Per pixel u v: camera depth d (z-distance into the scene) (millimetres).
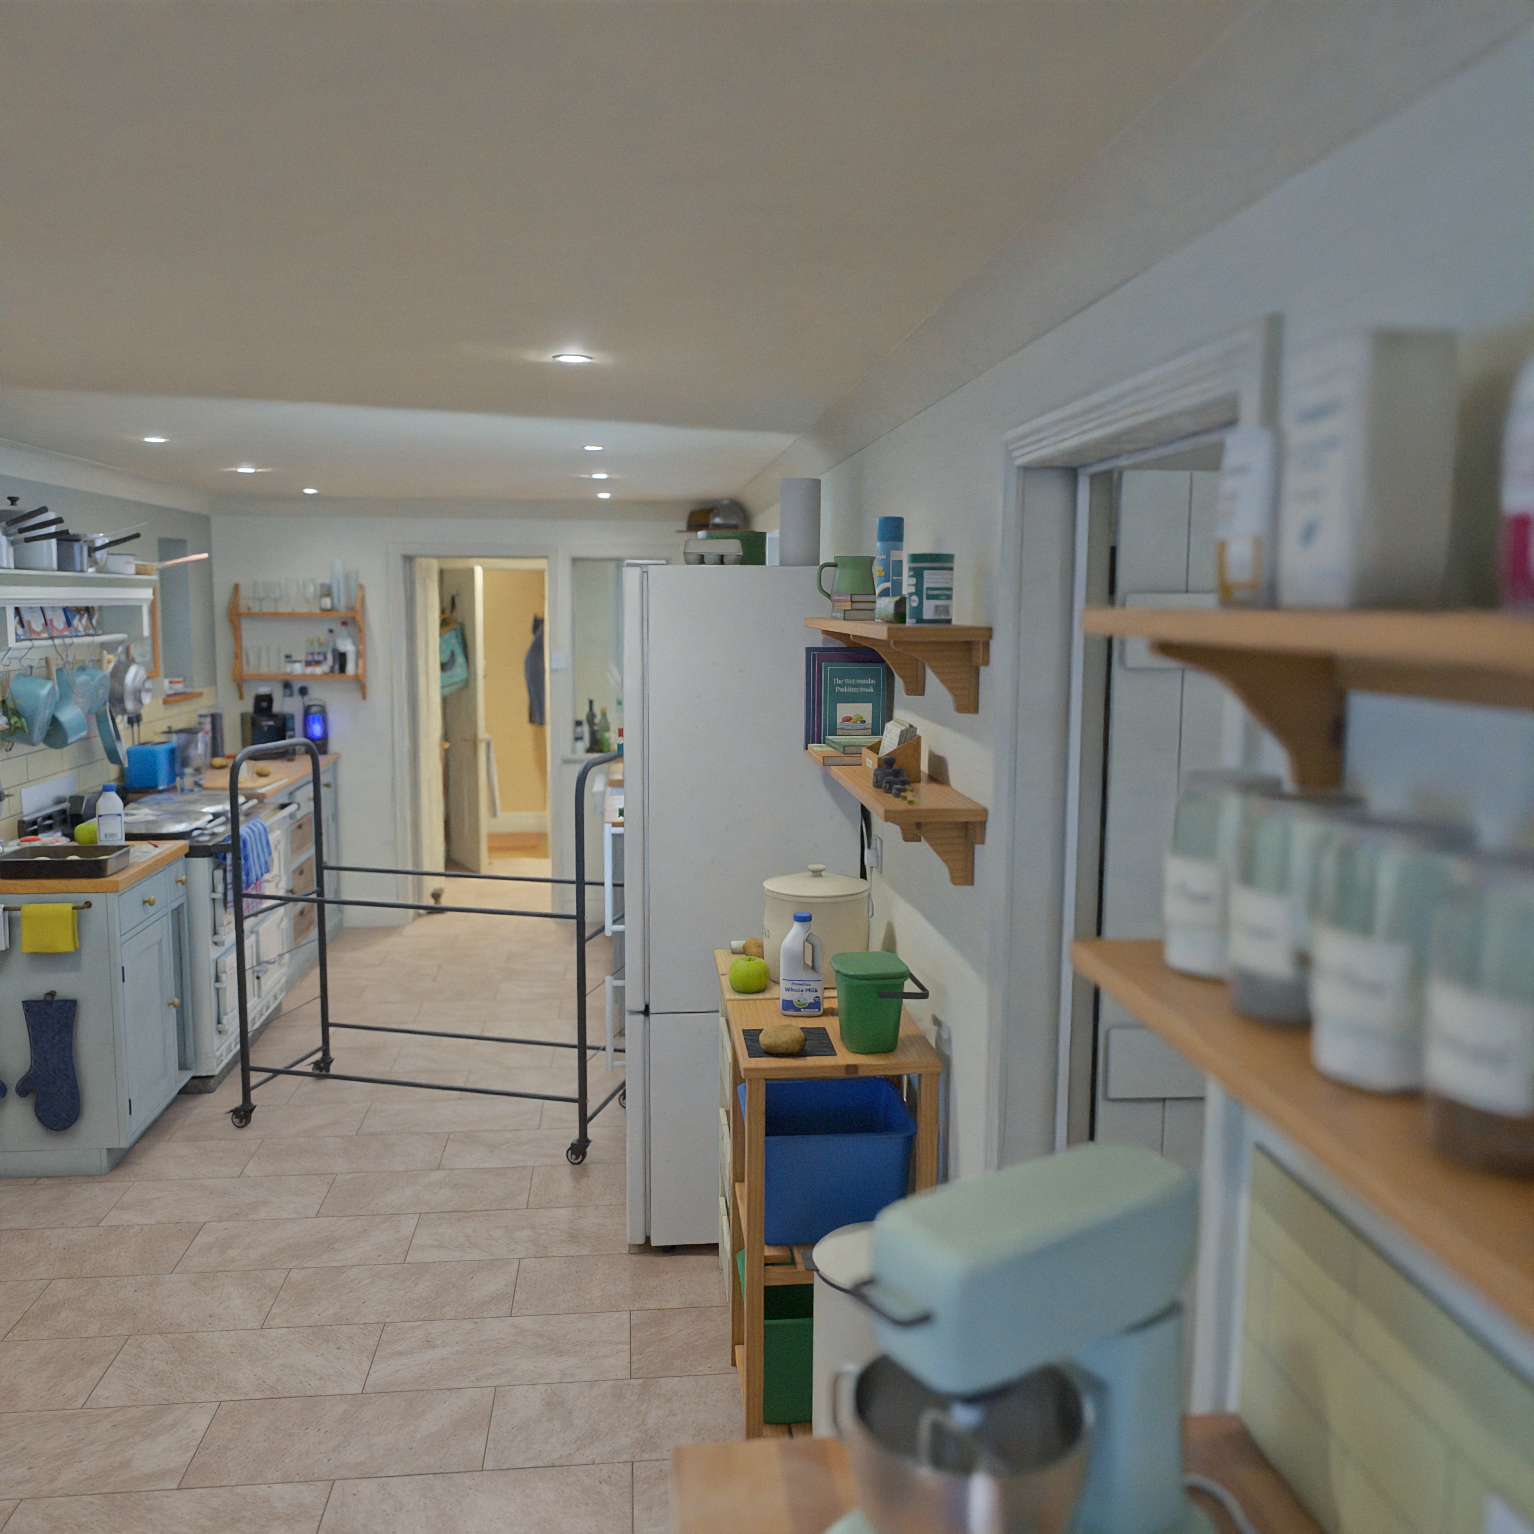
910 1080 3074
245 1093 4462
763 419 3804
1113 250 1722
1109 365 1780
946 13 1161
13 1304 3366
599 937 7036
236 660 6942
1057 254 1869
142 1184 4055
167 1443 2819
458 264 2051
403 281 2164
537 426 3995
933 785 2672
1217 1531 1192
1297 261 1280
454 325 2513
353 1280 3495
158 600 6145
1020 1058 2290
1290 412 1025
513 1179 4107
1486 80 998
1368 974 893
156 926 4383
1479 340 1008
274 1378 3056
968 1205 1115
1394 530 933
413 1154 4286
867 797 2524
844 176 1611
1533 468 754
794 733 3488
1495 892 765
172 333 2609
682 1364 3122
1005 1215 1098
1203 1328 1467
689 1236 3622
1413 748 1096
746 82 1319
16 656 4536
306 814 6581
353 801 7167
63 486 5110
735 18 1174
